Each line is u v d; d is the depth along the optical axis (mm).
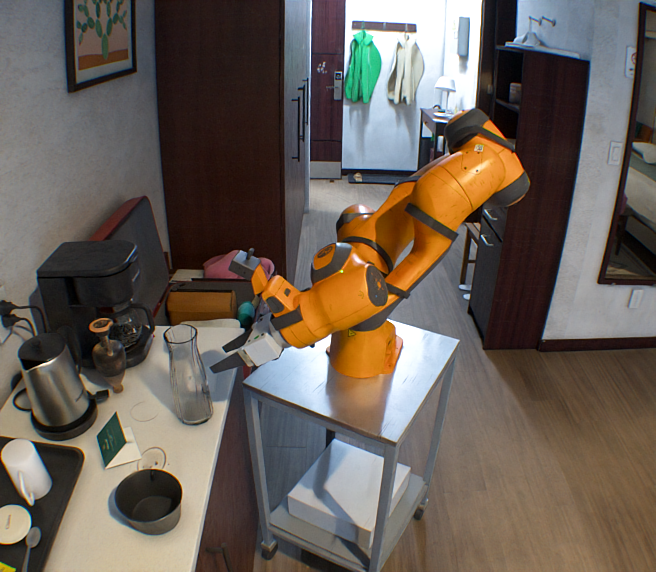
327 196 4923
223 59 2054
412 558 1614
